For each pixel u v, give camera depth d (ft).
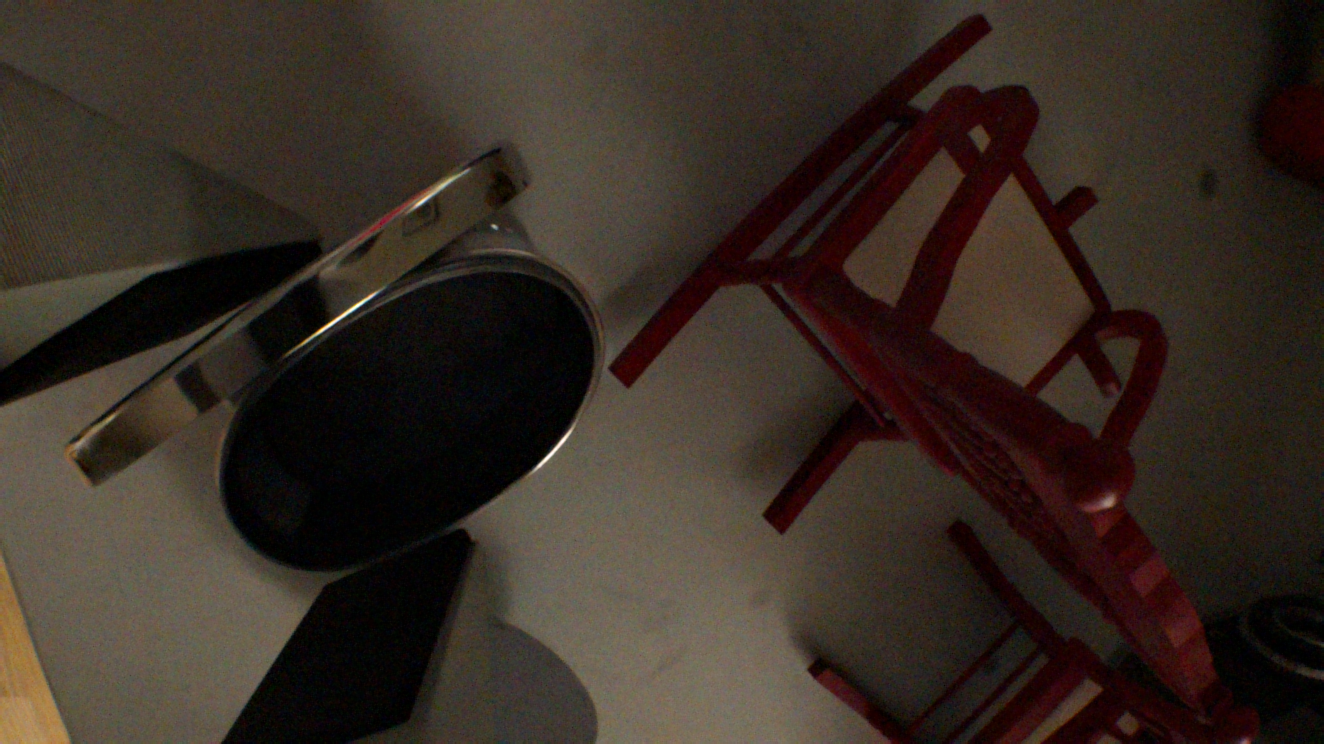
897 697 0.553
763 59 0.414
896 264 0.341
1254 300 0.563
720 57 0.408
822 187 0.440
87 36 0.323
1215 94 0.503
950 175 0.337
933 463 0.382
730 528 0.478
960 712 0.577
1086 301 0.375
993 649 0.505
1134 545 0.172
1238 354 0.571
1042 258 0.361
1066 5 0.453
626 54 0.395
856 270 0.338
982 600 0.550
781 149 0.429
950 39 0.405
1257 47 0.506
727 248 0.417
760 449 0.470
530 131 0.393
